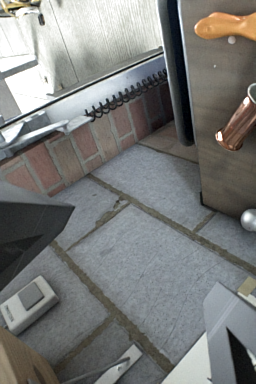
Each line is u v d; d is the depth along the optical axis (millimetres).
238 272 459
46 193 776
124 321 439
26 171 710
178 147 843
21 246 67
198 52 381
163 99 944
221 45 348
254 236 510
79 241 616
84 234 630
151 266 514
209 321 85
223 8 316
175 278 481
